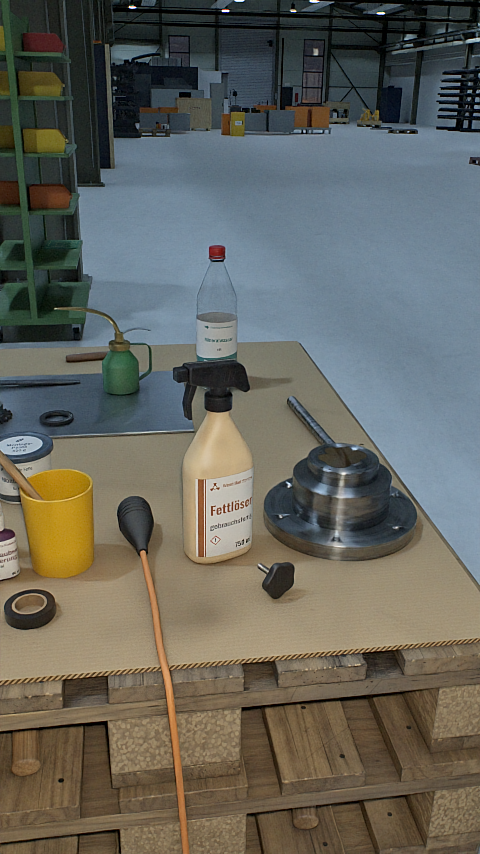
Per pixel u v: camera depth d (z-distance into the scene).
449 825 0.938
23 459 1.101
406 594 0.946
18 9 5.459
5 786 0.854
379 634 0.875
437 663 0.851
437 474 3.187
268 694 0.832
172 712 0.799
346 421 1.451
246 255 7.535
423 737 0.924
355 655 0.850
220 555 0.997
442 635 0.875
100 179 12.965
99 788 0.880
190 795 0.852
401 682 0.855
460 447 3.440
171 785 0.859
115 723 0.816
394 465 3.259
